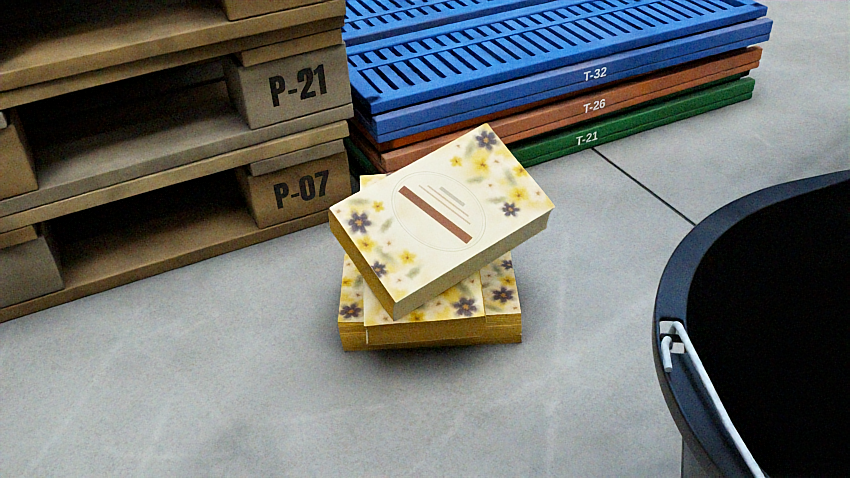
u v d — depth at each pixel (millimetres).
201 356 773
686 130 1080
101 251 893
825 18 1379
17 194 757
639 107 1078
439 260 679
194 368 760
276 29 773
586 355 747
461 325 706
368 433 685
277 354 770
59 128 908
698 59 1079
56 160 811
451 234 692
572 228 911
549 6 1108
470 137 739
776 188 489
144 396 734
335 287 848
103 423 709
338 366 753
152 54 733
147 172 808
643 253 867
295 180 895
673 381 365
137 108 938
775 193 484
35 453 684
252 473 657
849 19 1371
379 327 698
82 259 883
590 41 1013
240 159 845
